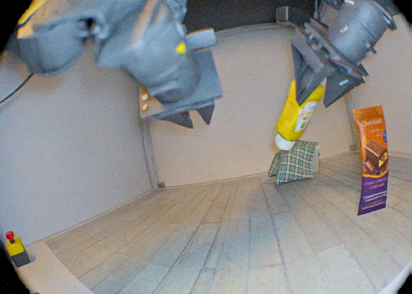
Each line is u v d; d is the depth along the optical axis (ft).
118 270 0.567
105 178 1.930
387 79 0.911
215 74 0.541
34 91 0.736
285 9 0.428
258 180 2.234
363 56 0.300
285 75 2.542
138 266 0.638
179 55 0.356
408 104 0.595
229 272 0.566
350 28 0.246
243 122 2.768
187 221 1.280
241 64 2.715
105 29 0.214
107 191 1.906
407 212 0.230
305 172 1.653
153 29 0.239
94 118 1.861
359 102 1.872
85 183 1.537
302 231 0.727
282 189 1.576
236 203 1.518
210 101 0.586
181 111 0.597
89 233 1.009
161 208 1.745
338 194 0.968
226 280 0.511
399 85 0.682
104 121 2.077
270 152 2.686
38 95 0.816
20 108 0.549
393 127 1.050
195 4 3.086
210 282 0.512
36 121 0.832
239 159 2.812
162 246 0.881
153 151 3.189
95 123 1.878
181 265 0.664
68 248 0.644
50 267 0.305
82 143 1.597
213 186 2.472
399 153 0.923
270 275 0.476
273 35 2.517
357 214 0.593
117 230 1.141
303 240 0.641
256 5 2.729
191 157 3.006
